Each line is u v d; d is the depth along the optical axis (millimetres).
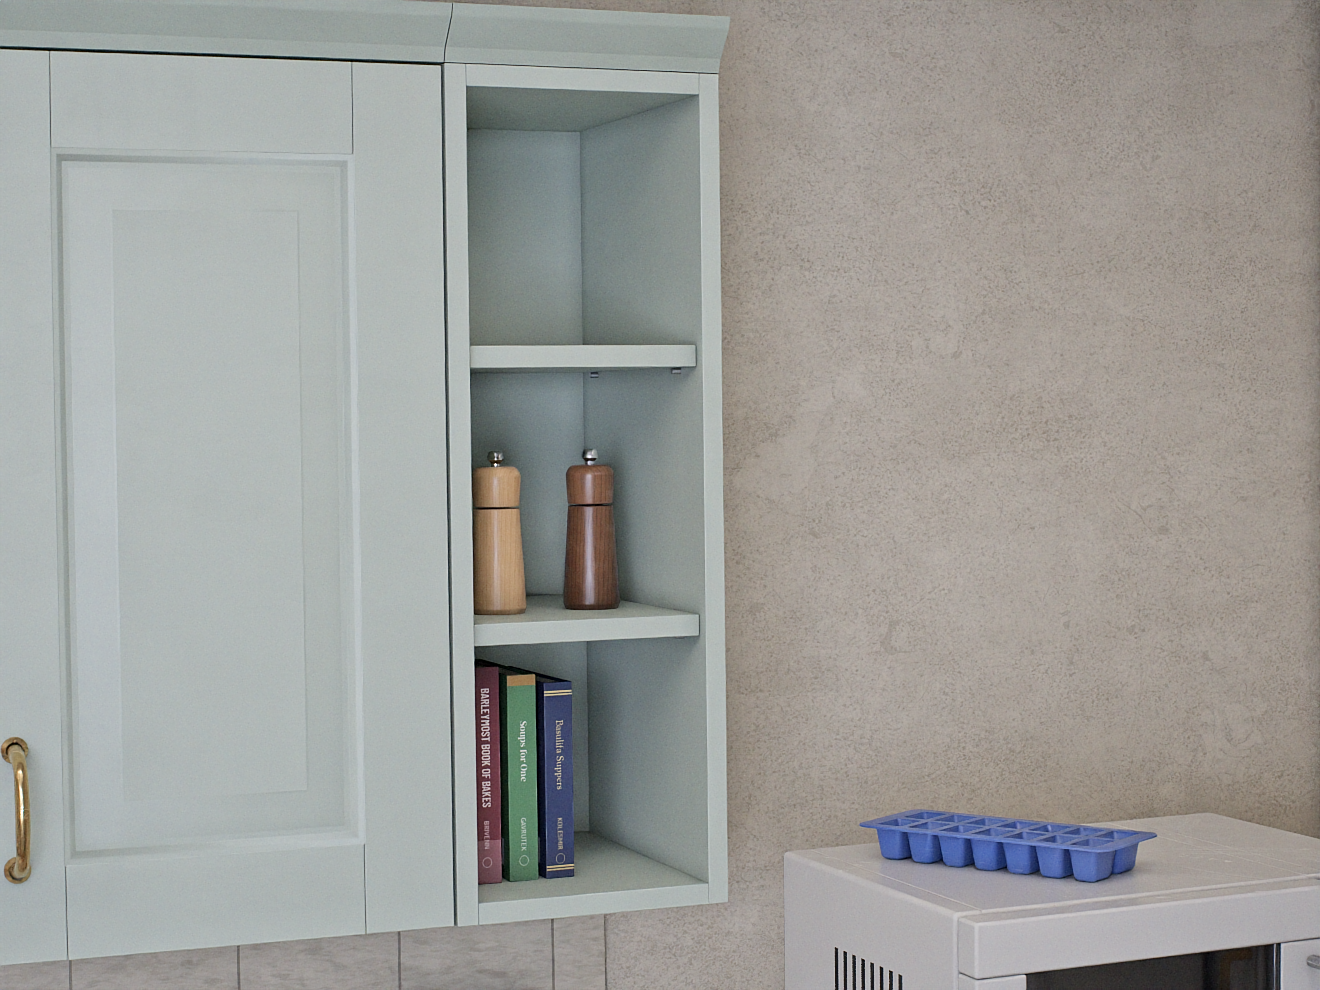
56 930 1899
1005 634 2558
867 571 2497
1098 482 2595
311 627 1971
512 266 2329
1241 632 2666
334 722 1983
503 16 1990
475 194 2314
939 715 2532
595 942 2389
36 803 1891
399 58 1982
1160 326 2618
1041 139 2559
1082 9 2574
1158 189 2613
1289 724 2693
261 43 1938
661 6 2399
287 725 1964
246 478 1946
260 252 1946
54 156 1885
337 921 1982
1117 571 2606
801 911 2133
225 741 1945
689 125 2101
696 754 2119
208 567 1937
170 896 1931
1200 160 2632
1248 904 1954
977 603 2545
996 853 2052
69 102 1887
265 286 1948
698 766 2116
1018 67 2547
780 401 2457
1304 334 2687
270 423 1952
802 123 2458
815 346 2469
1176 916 1928
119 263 1905
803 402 2466
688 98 2101
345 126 1968
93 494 1906
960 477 2534
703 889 2099
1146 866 2067
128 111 1904
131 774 1919
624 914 2409
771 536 2457
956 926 1888
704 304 2086
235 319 1940
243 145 1938
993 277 2542
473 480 2129
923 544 2520
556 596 2327
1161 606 2628
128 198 1909
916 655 2520
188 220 1924
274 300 1951
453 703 2015
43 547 1888
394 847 1997
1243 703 2670
